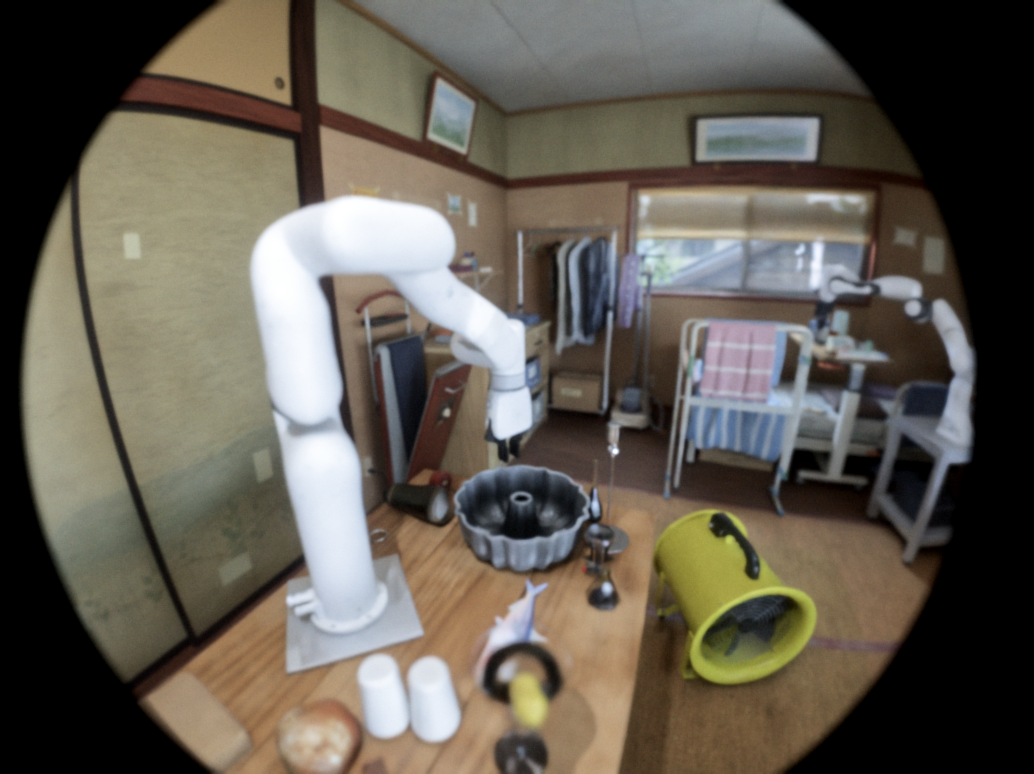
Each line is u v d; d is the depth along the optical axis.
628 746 1.013
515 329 0.810
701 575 1.183
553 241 3.395
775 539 1.814
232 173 1.294
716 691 1.144
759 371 1.916
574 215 3.272
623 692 0.509
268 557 1.590
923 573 1.444
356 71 1.723
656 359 3.341
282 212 1.506
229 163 1.277
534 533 0.796
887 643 1.166
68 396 0.944
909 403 1.902
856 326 2.702
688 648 1.147
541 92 2.810
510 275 3.621
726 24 1.753
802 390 1.867
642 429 3.074
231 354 1.383
